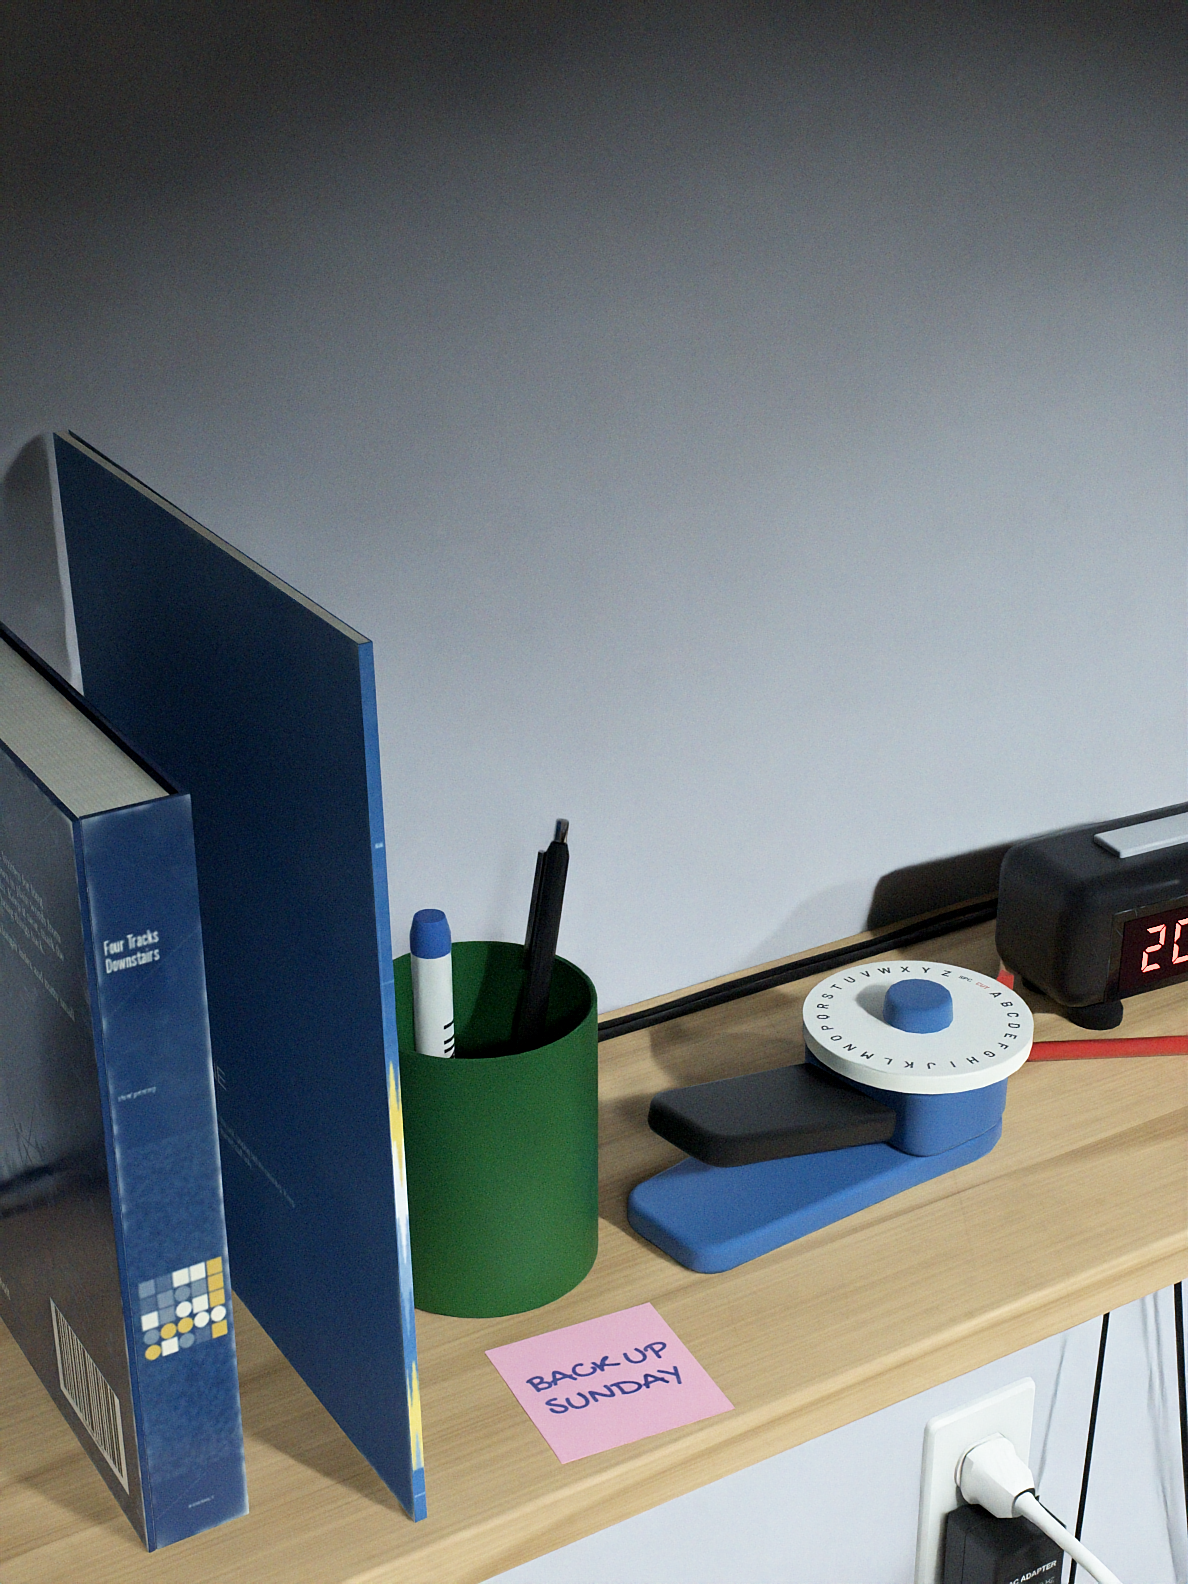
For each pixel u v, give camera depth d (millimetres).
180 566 686
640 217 856
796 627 964
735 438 914
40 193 740
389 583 857
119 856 610
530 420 863
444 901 921
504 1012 835
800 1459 1155
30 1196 725
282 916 683
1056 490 1012
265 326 796
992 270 950
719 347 895
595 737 931
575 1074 776
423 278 820
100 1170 650
